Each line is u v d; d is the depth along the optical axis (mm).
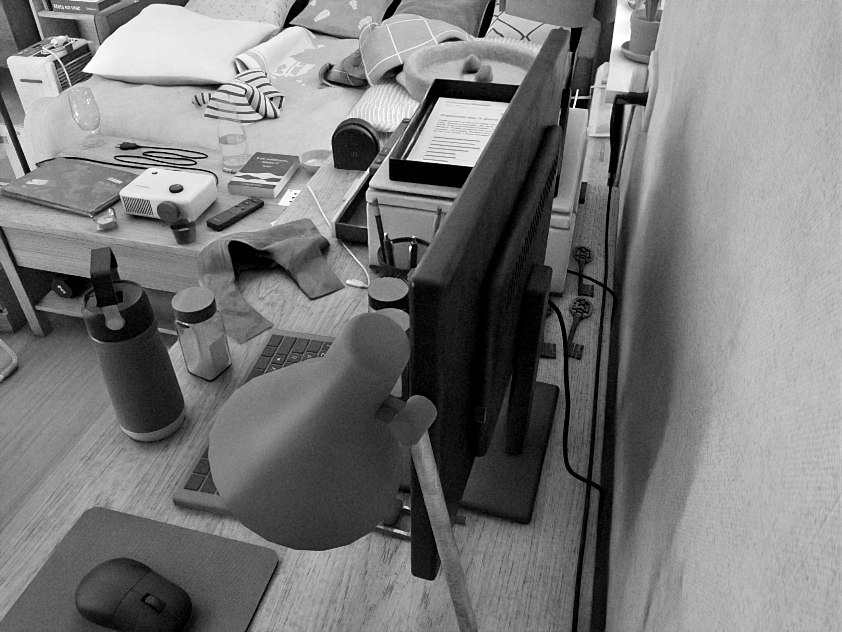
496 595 654
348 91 2484
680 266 556
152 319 727
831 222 247
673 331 538
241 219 1799
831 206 249
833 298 234
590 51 2365
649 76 1097
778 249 304
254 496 365
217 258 1048
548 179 645
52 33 3529
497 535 705
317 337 927
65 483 754
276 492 359
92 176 1935
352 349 312
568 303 1011
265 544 695
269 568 670
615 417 851
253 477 363
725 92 488
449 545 384
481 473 749
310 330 960
